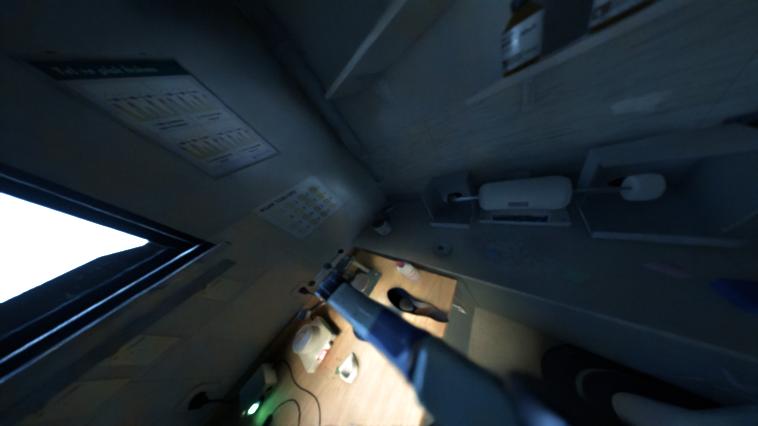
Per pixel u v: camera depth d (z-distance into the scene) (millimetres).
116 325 402
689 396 497
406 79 533
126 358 410
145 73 428
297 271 739
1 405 312
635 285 313
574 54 256
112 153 398
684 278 291
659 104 356
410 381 153
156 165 447
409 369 158
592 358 630
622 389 518
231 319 567
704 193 342
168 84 456
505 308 648
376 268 802
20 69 323
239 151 575
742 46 272
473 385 127
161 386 454
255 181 618
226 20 555
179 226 478
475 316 945
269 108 653
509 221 555
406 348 173
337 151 906
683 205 376
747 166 279
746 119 318
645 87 346
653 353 373
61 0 352
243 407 491
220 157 538
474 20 373
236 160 569
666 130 381
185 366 487
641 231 372
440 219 757
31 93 331
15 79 320
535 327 691
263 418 482
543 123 470
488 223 614
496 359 767
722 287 258
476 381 128
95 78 377
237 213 578
